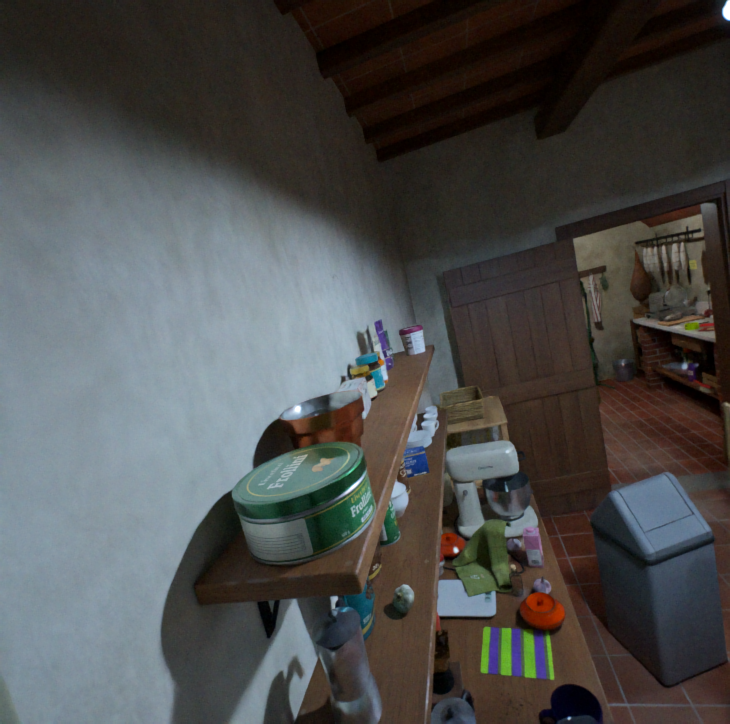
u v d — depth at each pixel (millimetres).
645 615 1895
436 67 2016
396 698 655
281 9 1325
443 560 1620
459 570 1597
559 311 3077
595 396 3146
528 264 3049
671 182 2852
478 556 1617
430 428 1733
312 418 684
